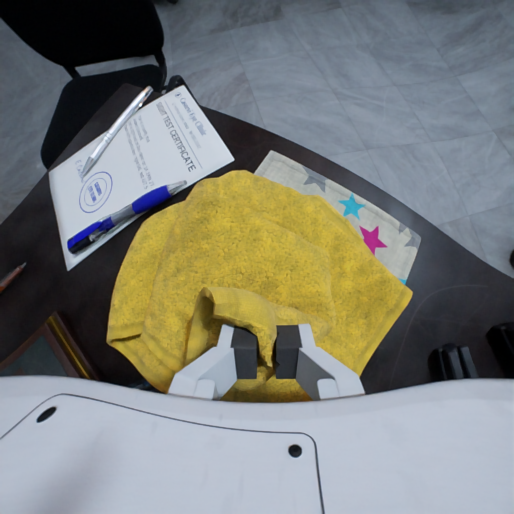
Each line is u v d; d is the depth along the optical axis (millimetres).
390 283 159
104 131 240
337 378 65
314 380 76
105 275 196
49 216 218
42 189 228
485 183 982
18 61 1420
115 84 640
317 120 1103
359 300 165
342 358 157
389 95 1140
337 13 1359
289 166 209
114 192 215
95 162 227
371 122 1091
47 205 221
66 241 207
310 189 203
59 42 615
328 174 206
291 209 171
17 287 199
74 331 185
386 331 159
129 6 542
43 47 618
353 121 1095
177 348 143
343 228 182
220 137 222
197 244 153
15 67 1407
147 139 229
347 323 164
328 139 1072
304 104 1134
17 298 196
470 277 176
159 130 231
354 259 170
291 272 145
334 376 66
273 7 1413
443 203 968
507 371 156
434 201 973
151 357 164
